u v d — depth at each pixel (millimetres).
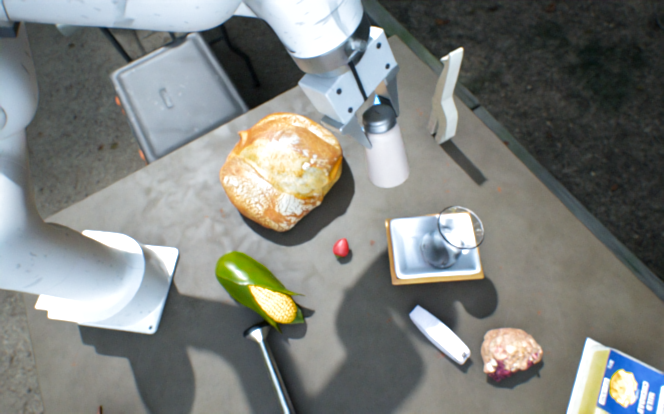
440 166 622
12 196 371
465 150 629
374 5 1986
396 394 489
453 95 679
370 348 516
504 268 542
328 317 539
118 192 666
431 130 639
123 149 1894
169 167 677
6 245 348
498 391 479
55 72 2182
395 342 516
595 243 544
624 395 431
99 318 496
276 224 566
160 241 617
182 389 518
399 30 1891
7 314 1588
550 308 513
